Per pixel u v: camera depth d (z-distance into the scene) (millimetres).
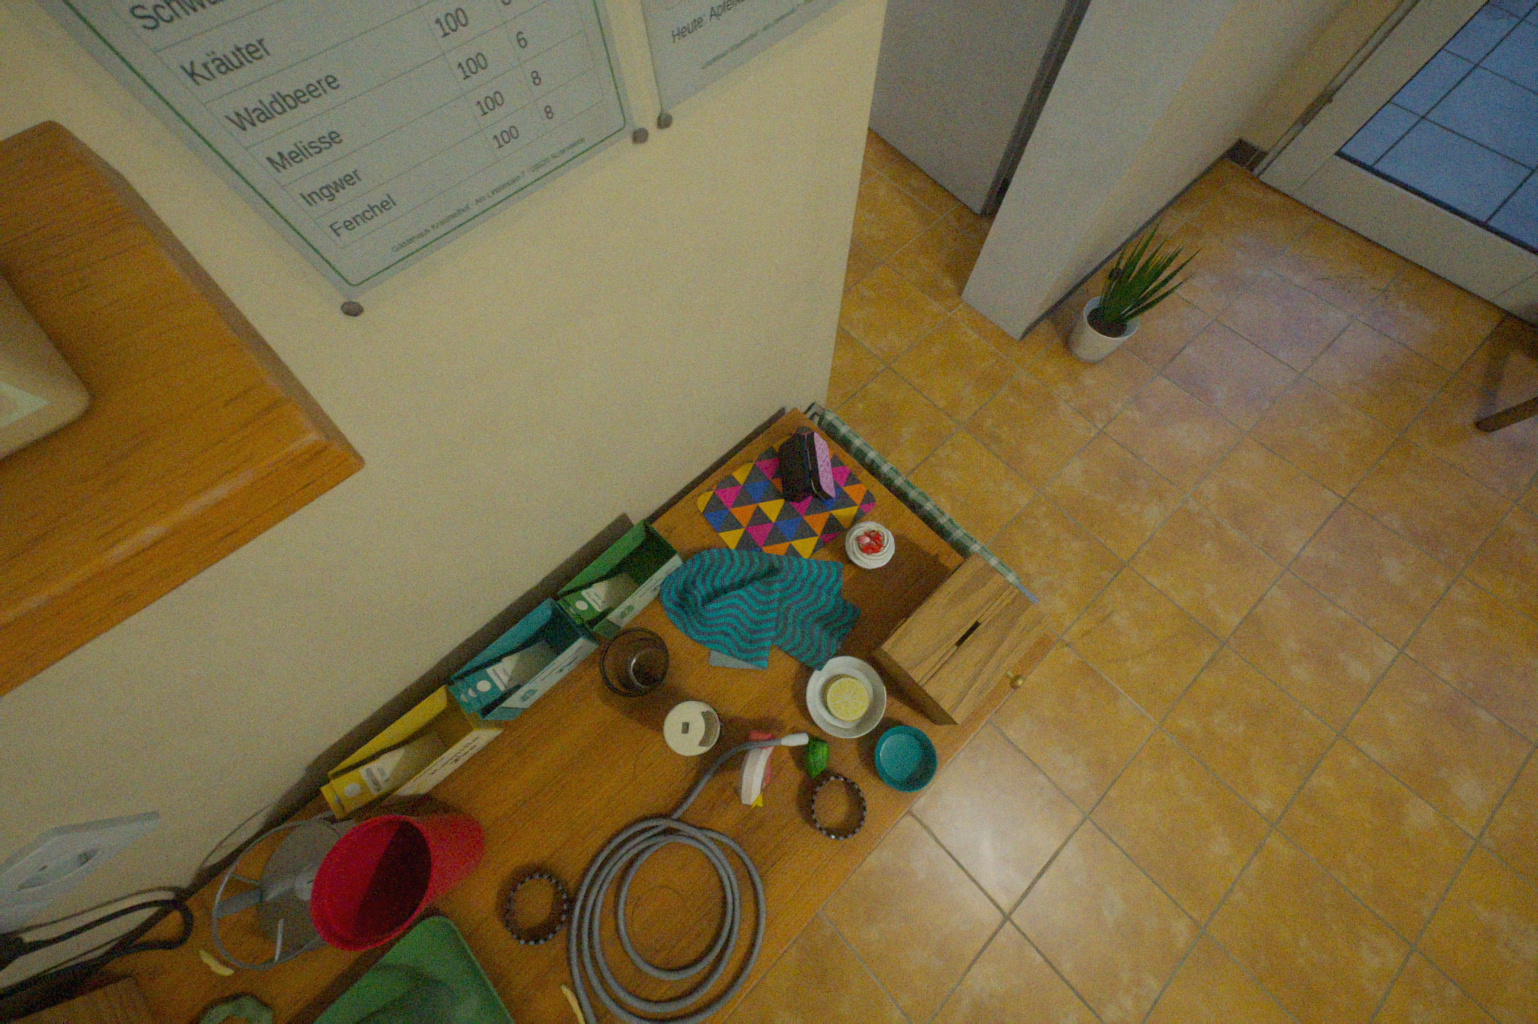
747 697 740
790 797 700
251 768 602
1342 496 1762
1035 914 1383
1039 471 1787
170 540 174
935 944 1361
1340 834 1450
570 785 703
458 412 452
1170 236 2116
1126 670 1580
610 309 489
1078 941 1366
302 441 180
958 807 1460
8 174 214
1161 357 1935
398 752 678
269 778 639
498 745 718
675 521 823
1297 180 2123
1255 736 1524
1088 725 1530
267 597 453
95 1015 594
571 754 715
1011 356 1934
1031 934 1369
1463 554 1701
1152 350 1945
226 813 631
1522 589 1667
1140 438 1829
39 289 197
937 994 1329
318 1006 632
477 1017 624
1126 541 1709
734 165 472
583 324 479
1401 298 2015
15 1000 613
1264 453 1811
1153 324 1982
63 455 177
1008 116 1825
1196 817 1457
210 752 541
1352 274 2052
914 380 1900
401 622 599
